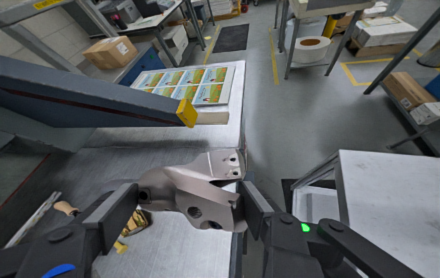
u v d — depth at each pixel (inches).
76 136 20.77
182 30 96.59
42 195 17.46
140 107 13.06
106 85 12.85
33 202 17.08
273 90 73.79
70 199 16.55
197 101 22.59
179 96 24.09
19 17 33.32
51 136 18.26
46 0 37.62
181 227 13.14
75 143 20.65
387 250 12.00
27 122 16.38
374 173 15.49
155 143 19.49
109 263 12.39
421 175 14.72
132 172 17.38
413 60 70.70
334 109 60.90
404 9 102.07
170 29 95.16
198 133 19.34
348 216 13.74
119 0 66.26
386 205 13.74
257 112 66.68
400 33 68.01
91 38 62.92
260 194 3.43
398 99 49.35
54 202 16.65
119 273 11.88
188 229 12.96
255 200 3.17
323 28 71.83
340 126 55.75
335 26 92.08
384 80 54.72
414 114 44.60
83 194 16.67
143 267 11.87
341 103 62.17
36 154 21.90
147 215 14.21
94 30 60.31
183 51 100.04
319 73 75.96
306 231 2.56
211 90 23.68
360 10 49.51
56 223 15.16
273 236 2.20
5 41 42.80
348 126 55.22
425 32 40.79
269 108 66.98
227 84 23.96
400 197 13.93
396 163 15.73
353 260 2.00
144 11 63.61
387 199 14.00
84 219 2.48
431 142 39.87
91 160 19.50
